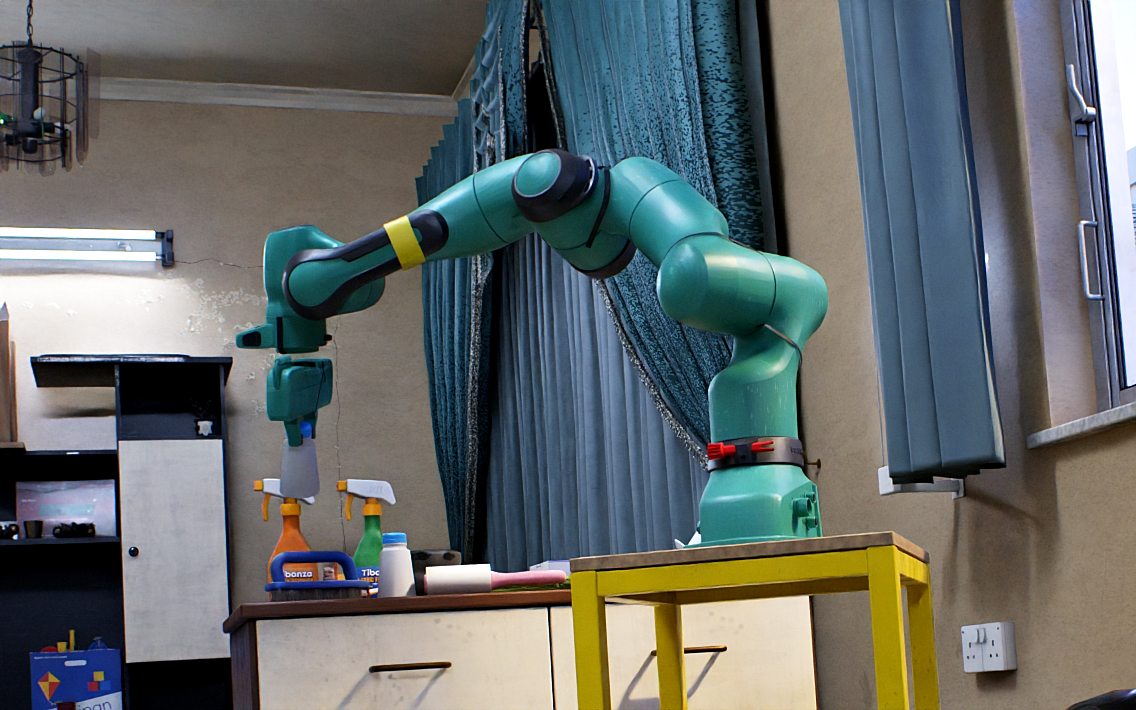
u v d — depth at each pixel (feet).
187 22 19.946
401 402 22.725
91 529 19.911
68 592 20.779
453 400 21.309
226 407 21.829
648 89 13.162
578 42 15.218
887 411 9.367
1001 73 9.483
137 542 19.766
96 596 20.903
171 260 21.478
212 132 22.116
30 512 20.009
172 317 21.679
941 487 10.058
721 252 6.539
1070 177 9.343
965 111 9.445
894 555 5.972
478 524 21.273
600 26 14.568
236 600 21.625
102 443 21.185
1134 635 8.433
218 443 20.246
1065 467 8.999
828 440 11.954
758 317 6.678
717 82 12.186
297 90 22.398
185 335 21.715
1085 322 9.276
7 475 20.641
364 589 8.713
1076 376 9.215
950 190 9.089
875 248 9.445
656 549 14.606
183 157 21.938
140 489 19.841
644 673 8.424
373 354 22.646
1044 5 9.405
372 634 7.929
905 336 9.191
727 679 8.590
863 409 11.385
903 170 9.244
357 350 22.568
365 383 22.564
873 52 9.374
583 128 15.000
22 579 20.585
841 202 11.609
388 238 7.436
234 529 21.709
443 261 21.427
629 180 7.097
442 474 22.487
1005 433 9.592
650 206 6.974
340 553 8.301
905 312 9.194
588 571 6.203
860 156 9.780
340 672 7.853
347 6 19.893
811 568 6.033
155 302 21.615
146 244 21.519
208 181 22.032
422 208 7.476
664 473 14.598
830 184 11.773
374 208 22.856
